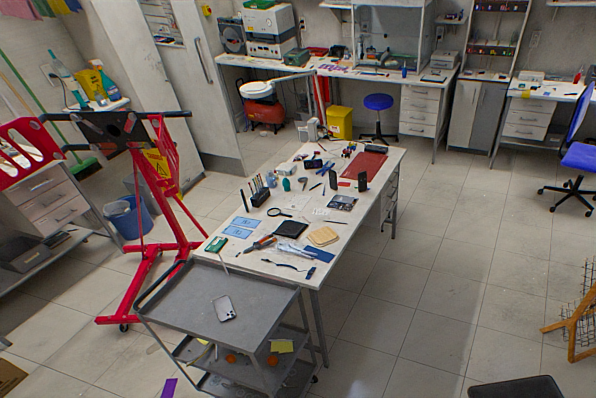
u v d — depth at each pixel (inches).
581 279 111.12
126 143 88.04
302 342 73.84
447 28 139.84
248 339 59.65
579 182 130.20
